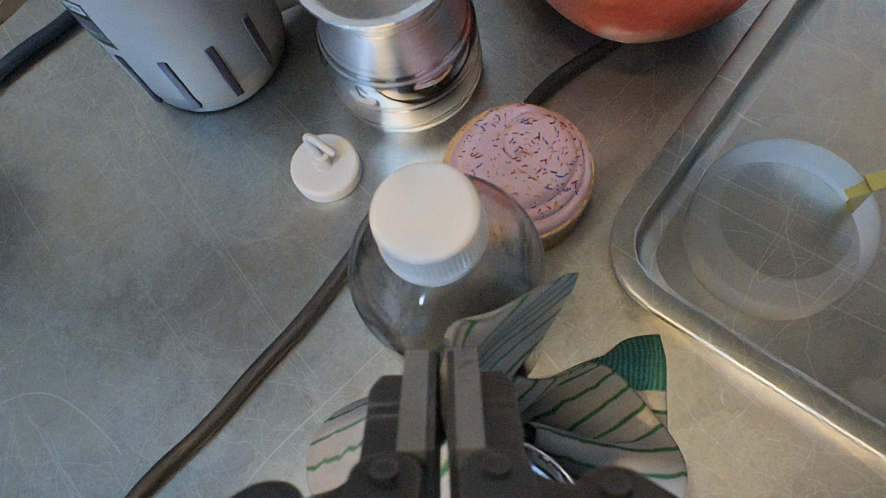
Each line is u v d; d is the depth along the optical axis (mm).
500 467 124
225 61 341
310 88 375
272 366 329
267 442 318
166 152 371
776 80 346
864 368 300
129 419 328
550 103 358
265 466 315
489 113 306
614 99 355
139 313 344
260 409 324
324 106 371
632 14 302
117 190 367
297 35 386
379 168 356
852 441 275
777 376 282
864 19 351
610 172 343
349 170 348
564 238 332
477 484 122
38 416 333
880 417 293
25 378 339
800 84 344
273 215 354
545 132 292
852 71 343
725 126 339
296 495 121
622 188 340
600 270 328
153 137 375
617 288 325
